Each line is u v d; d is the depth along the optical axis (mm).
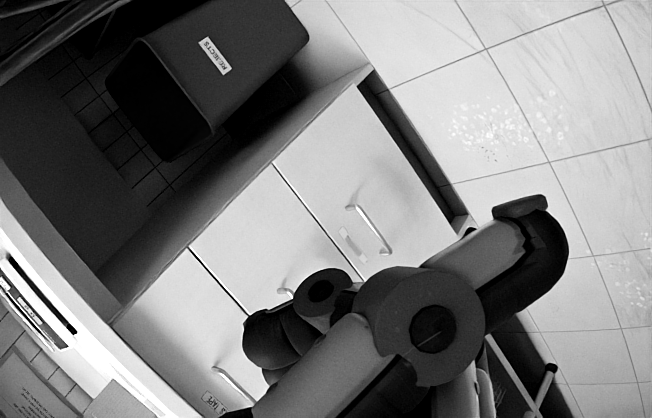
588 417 1715
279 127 1310
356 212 1150
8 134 1244
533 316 1537
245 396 890
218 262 941
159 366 845
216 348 913
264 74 1208
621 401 1534
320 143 1118
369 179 1186
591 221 1177
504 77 1078
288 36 1270
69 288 757
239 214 981
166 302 872
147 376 810
